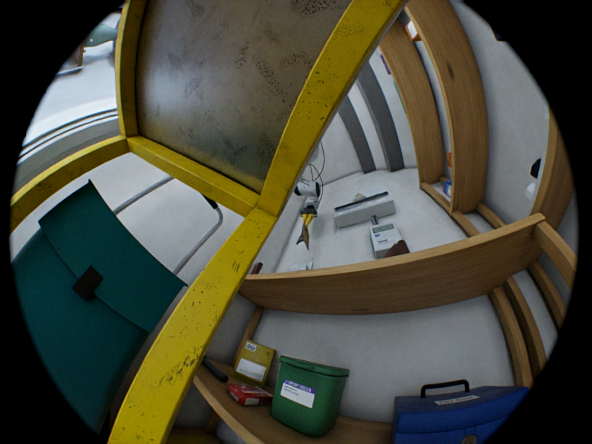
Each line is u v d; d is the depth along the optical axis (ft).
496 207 0.775
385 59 1.001
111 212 0.428
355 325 1.273
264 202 0.508
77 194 0.248
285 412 0.473
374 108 2.384
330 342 1.262
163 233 1.277
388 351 0.894
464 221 1.078
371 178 3.667
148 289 0.538
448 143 1.349
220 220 1.703
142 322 0.447
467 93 0.441
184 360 0.169
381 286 0.834
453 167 0.995
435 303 0.832
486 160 0.709
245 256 0.384
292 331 1.594
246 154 0.492
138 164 1.059
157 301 0.560
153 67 0.232
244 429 0.295
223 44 0.210
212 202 1.638
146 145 0.468
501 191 0.644
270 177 0.432
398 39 0.685
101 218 0.375
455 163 0.943
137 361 0.603
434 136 1.459
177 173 0.518
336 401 0.514
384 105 2.253
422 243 1.472
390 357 0.843
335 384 0.551
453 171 1.021
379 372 0.792
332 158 4.577
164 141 0.512
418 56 0.750
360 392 0.728
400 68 1.003
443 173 1.756
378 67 1.652
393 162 3.084
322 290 1.070
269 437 0.275
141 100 0.344
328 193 4.480
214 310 0.262
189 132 0.462
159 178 1.300
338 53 0.165
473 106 0.483
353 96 2.655
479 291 0.584
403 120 2.218
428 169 1.847
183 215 1.537
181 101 0.362
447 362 0.510
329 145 4.297
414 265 0.626
